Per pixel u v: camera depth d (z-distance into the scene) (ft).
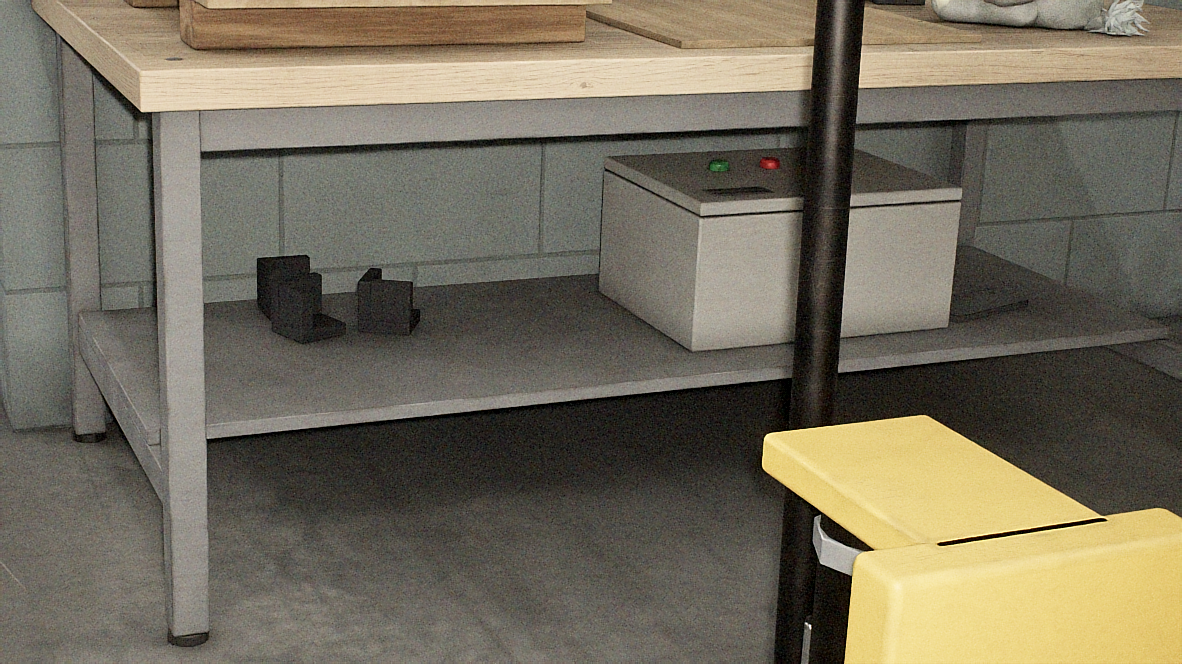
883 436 4.254
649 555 7.244
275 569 6.974
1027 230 10.262
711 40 6.544
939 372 9.675
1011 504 3.881
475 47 6.333
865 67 6.624
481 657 6.353
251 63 5.797
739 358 7.728
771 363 7.680
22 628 6.418
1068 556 3.648
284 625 6.525
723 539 7.428
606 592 6.900
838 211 4.295
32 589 6.720
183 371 6.048
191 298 5.988
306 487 7.775
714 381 7.534
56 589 6.728
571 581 6.981
